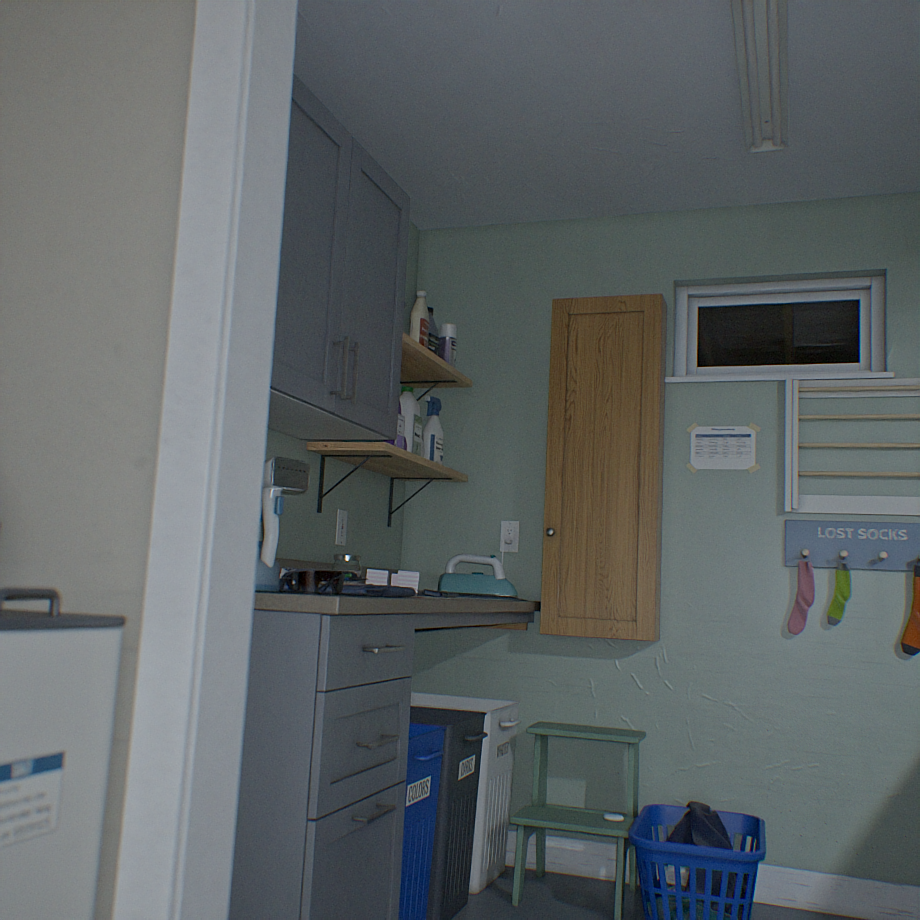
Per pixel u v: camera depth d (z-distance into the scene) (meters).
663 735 3.393
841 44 2.536
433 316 3.886
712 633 3.390
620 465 3.431
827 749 3.229
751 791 3.282
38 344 1.540
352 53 2.683
